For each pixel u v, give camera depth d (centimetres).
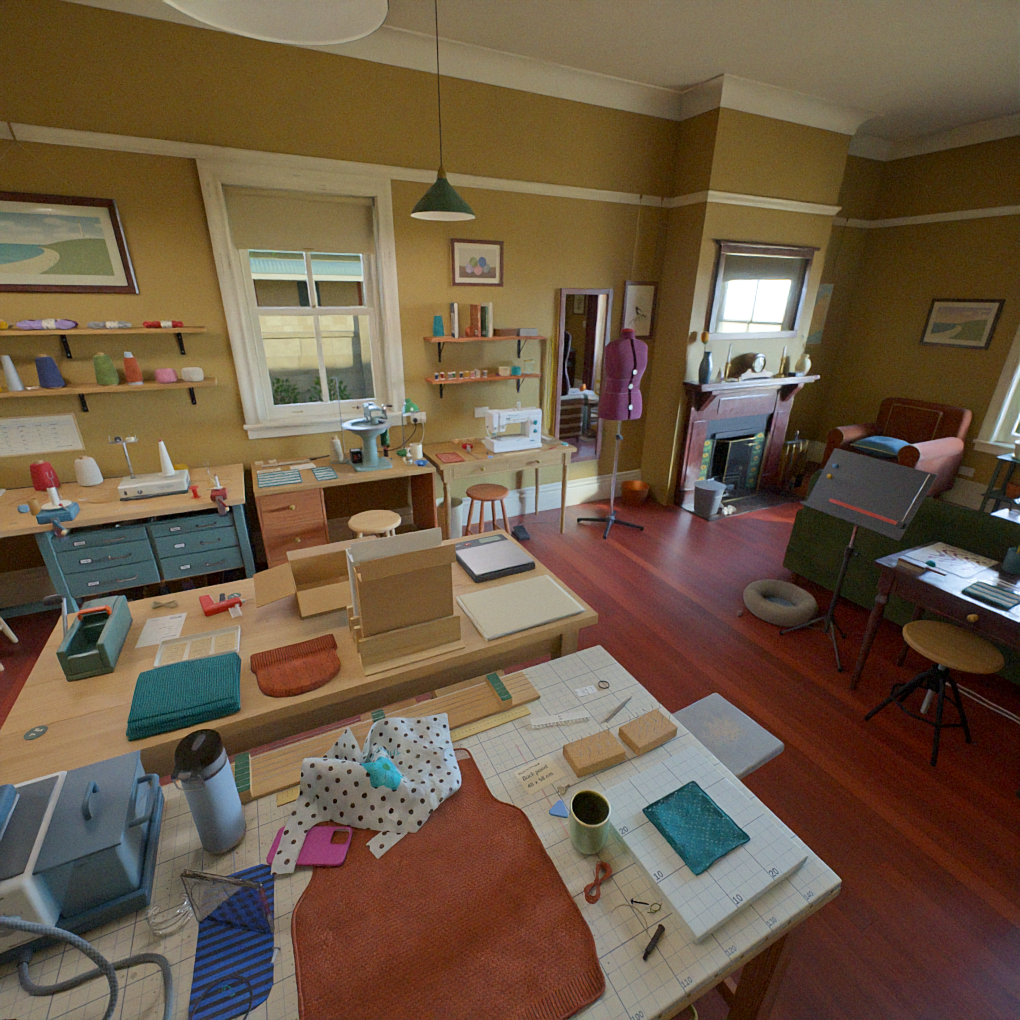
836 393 587.9
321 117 301.2
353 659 140.8
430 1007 79.8
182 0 79.2
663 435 472.9
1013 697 257.1
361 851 102.0
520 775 119.1
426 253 352.5
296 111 295.2
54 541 262.2
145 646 144.9
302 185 307.5
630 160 393.4
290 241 319.7
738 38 298.4
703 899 93.3
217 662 132.1
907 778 213.0
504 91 338.7
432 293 363.5
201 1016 78.8
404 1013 79.1
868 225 528.9
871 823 194.5
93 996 81.1
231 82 278.8
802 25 283.2
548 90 349.1
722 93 361.5
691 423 455.4
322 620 157.3
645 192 408.1
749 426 495.8
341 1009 79.5
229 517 295.2
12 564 311.2
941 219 475.8
